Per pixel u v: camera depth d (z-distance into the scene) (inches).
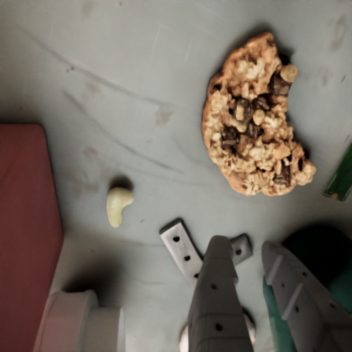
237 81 6.25
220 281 3.02
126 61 6.23
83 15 5.75
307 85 6.89
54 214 7.28
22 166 5.49
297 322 3.33
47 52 6.00
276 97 6.54
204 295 2.85
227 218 8.53
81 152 7.10
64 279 9.00
